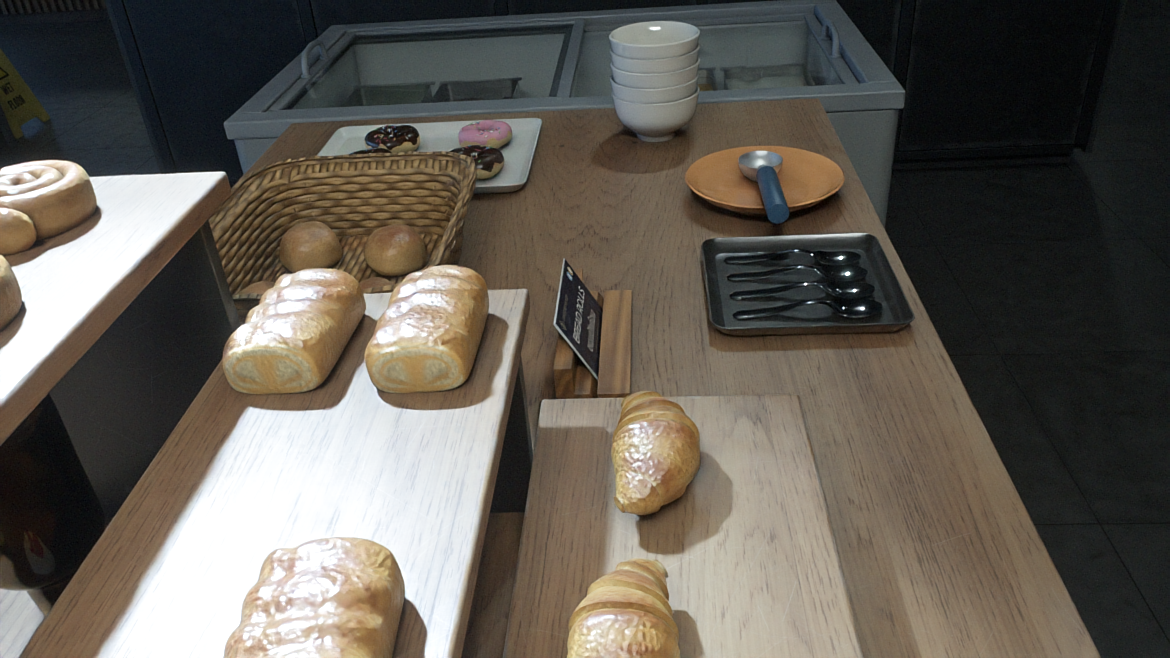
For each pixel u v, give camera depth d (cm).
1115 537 178.9
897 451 68.7
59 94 489.9
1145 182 311.4
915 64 308.3
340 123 140.8
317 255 96.4
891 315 83.8
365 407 50.5
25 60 557.4
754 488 56.1
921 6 298.5
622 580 45.3
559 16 197.0
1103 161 328.1
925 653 53.6
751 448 59.3
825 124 126.8
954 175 326.5
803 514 54.0
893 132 146.8
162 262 49.6
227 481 46.0
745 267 93.2
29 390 38.8
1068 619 54.9
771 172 101.8
